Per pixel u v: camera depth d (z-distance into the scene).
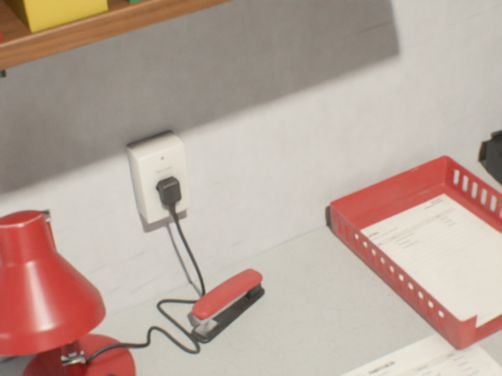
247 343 1.365
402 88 1.511
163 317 1.425
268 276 1.484
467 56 1.550
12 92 1.164
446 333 1.328
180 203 1.334
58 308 0.902
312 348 1.347
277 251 1.534
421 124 1.578
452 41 1.514
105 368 1.319
